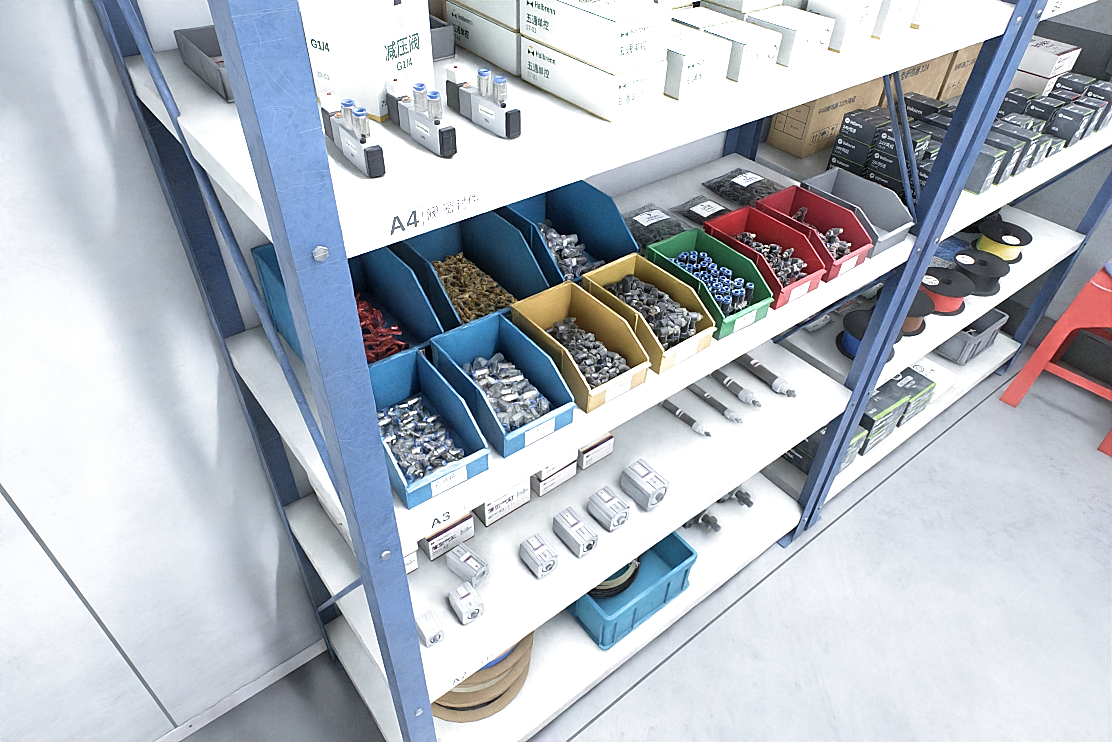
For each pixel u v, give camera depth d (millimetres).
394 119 655
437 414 914
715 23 803
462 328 933
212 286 967
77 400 944
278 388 944
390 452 781
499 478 846
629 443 1411
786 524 1771
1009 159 1424
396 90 636
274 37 431
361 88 655
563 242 1151
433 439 881
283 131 464
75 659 1174
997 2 1055
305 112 466
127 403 990
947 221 1305
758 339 1086
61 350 898
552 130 668
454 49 803
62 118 771
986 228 1978
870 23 869
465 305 1074
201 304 979
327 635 1515
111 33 722
